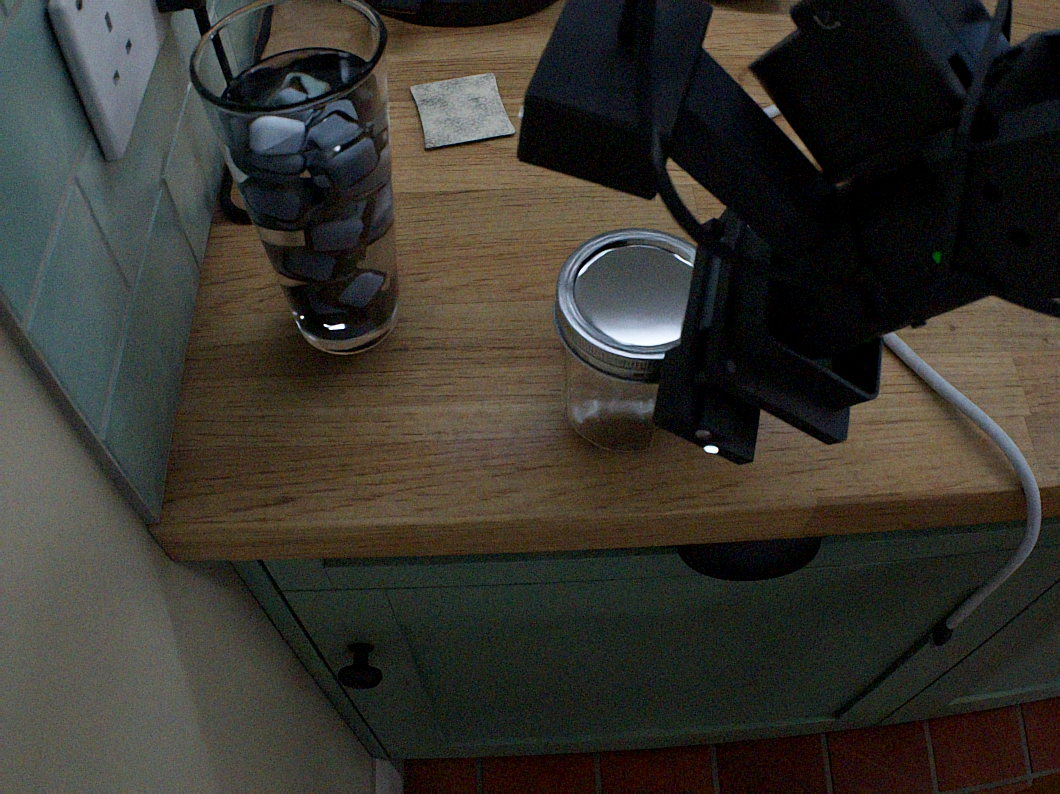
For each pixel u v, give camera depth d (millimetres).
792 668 872
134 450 415
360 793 1000
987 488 451
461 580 616
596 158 289
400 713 914
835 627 772
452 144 577
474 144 576
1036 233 234
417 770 1250
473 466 461
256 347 499
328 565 593
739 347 338
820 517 461
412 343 499
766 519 459
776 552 549
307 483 457
